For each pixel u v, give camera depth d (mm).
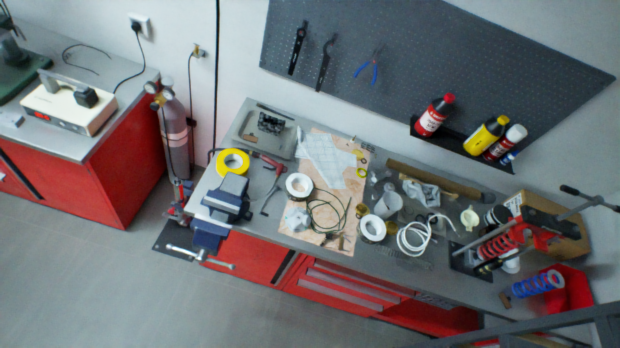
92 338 1649
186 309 1840
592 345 1428
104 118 1370
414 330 2153
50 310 1663
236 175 1248
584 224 1726
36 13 1529
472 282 1427
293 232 1310
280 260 1600
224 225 1064
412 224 1469
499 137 1371
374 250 1366
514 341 1241
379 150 1711
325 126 1694
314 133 1637
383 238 1419
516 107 1344
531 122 1386
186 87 1699
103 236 1923
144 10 1390
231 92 1657
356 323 2069
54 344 1595
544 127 1411
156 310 1796
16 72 1365
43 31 1567
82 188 1581
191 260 1984
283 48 1364
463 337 1477
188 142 2084
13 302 1638
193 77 1633
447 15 1121
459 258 1460
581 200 1723
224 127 1888
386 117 1566
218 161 1337
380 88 1416
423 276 1373
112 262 1862
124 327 1712
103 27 1509
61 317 1660
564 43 1130
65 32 1583
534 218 1102
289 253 1548
